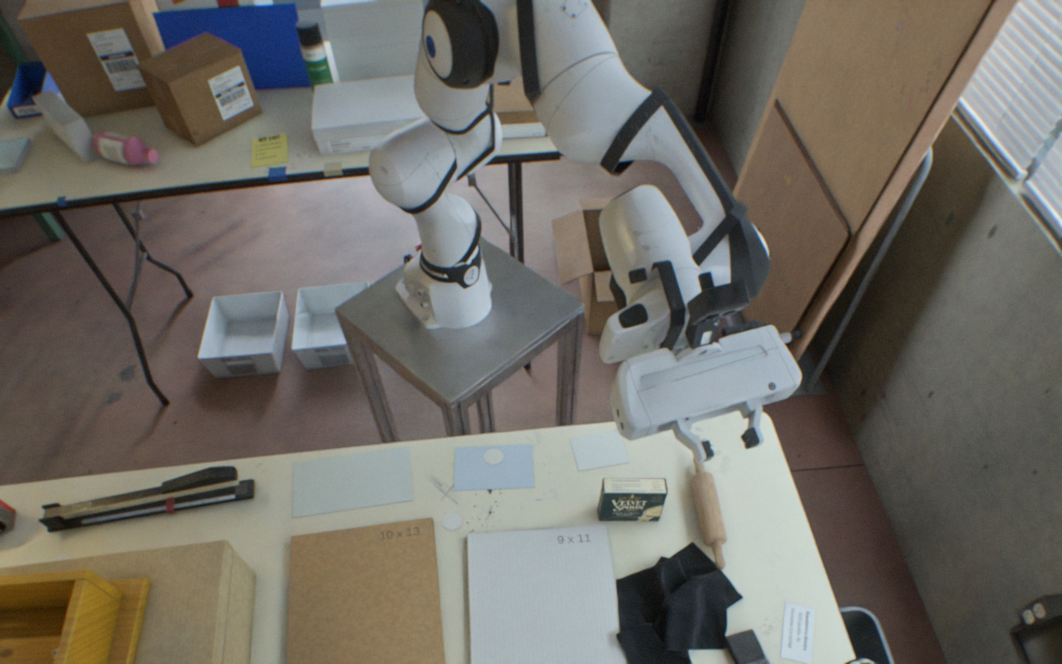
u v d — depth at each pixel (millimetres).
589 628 1036
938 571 1919
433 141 1002
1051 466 1467
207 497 1161
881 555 2089
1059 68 1325
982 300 1619
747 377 650
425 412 2382
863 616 1583
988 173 1540
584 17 660
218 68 1621
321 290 2543
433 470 1194
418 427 2350
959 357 1729
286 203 2990
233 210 2974
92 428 2372
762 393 648
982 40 1382
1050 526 1488
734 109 2985
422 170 1007
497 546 1107
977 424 1691
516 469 1192
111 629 895
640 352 698
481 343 1304
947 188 1688
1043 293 1429
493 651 1020
